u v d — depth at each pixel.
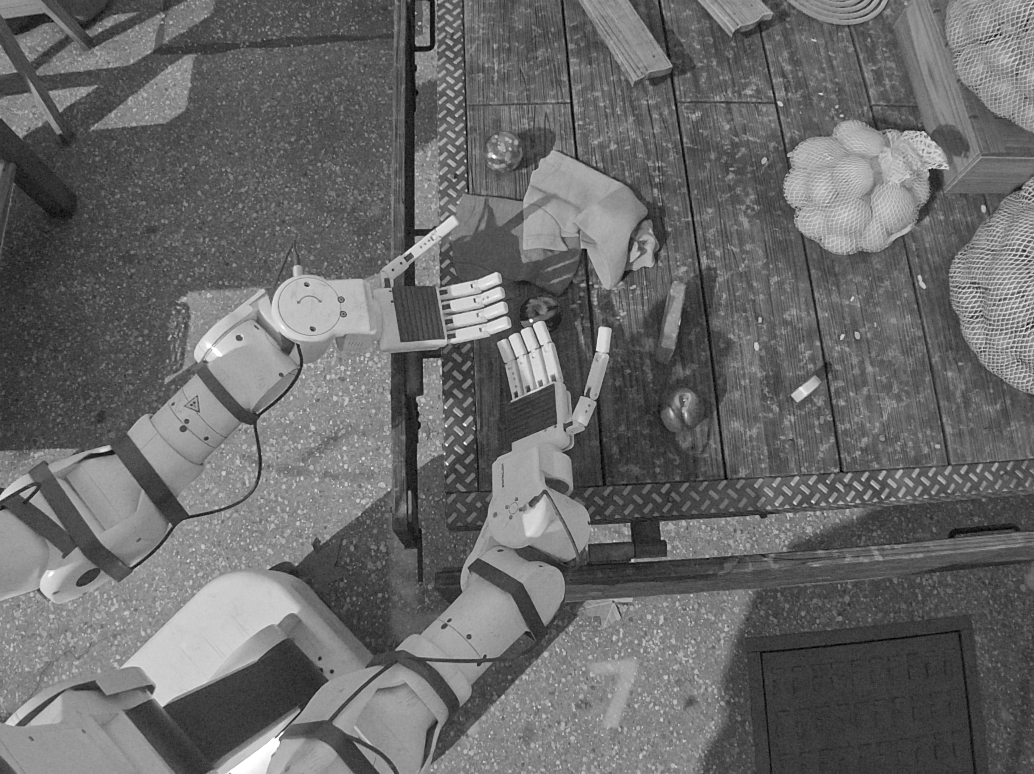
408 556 1.768
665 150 1.143
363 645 1.487
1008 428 1.034
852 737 1.674
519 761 1.647
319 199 2.019
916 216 1.031
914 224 1.121
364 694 0.699
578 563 0.797
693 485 1.002
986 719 1.682
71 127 2.075
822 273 1.093
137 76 2.126
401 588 1.747
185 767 0.830
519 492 0.828
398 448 1.059
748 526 1.803
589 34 1.201
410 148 1.405
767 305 1.076
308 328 0.827
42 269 1.949
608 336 0.885
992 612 1.752
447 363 1.041
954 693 1.699
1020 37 0.952
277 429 1.844
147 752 0.791
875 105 1.183
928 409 1.039
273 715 1.086
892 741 1.671
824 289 1.086
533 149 1.136
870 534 1.803
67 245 1.970
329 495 1.802
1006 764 1.651
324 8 2.201
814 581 1.320
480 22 1.202
